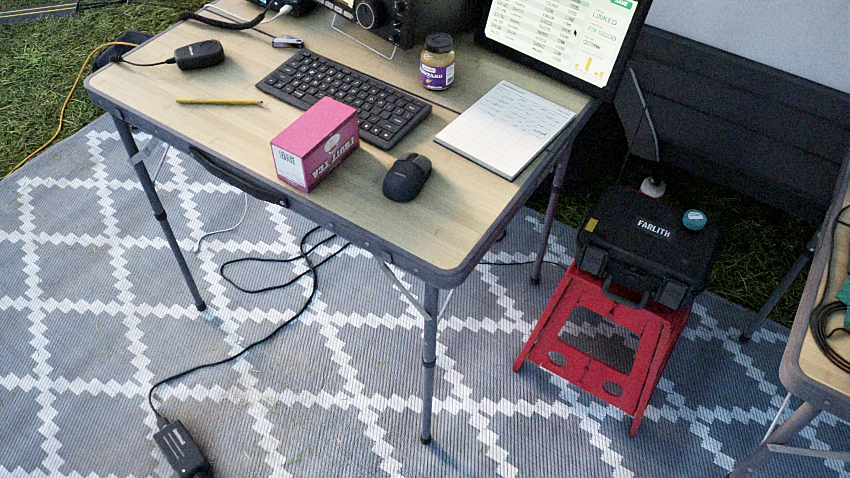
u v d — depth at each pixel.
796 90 1.185
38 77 2.278
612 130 1.607
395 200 0.942
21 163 1.984
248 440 1.416
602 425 1.452
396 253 0.889
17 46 2.413
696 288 1.120
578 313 1.652
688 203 1.913
